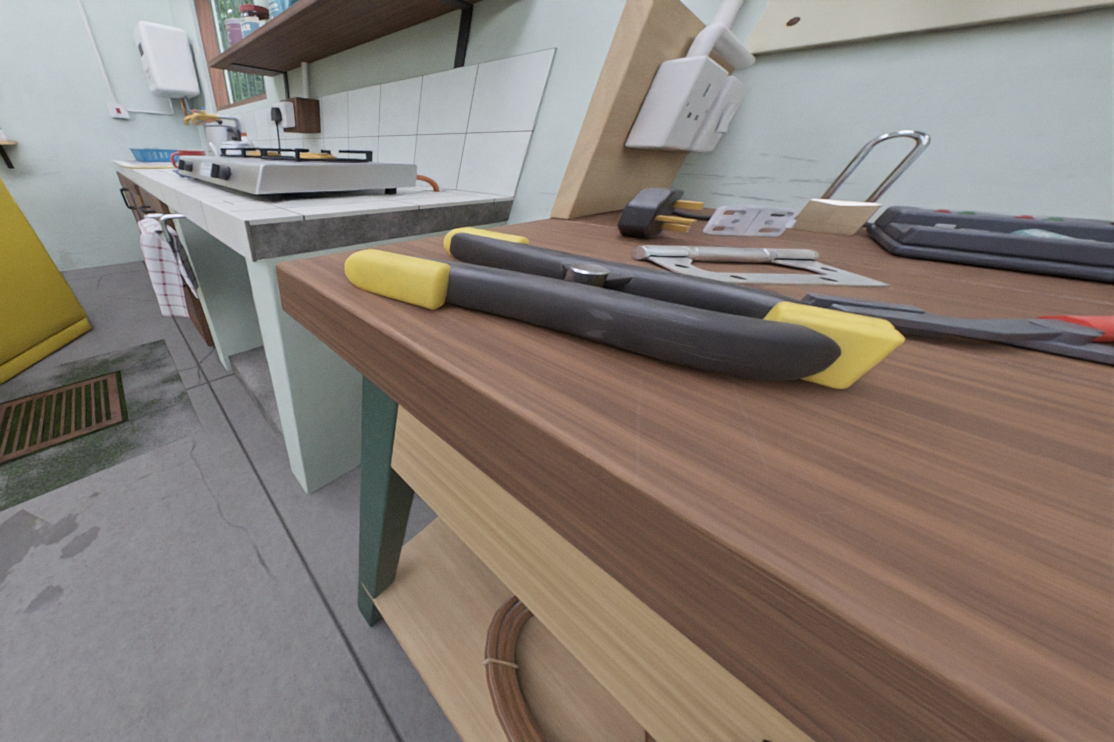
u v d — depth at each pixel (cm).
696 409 8.2
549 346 10.8
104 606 58.7
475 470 15.1
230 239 44.7
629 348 10.0
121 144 202.2
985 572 5.1
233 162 55.2
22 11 157.8
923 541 5.5
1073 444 7.5
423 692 50.2
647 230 24.7
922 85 32.0
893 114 33.7
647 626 10.7
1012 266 19.9
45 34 165.1
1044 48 27.6
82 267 221.2
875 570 5.0
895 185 34.9
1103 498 6.3
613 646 12.2
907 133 26.2
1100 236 21.0
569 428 7.6
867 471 6.7
